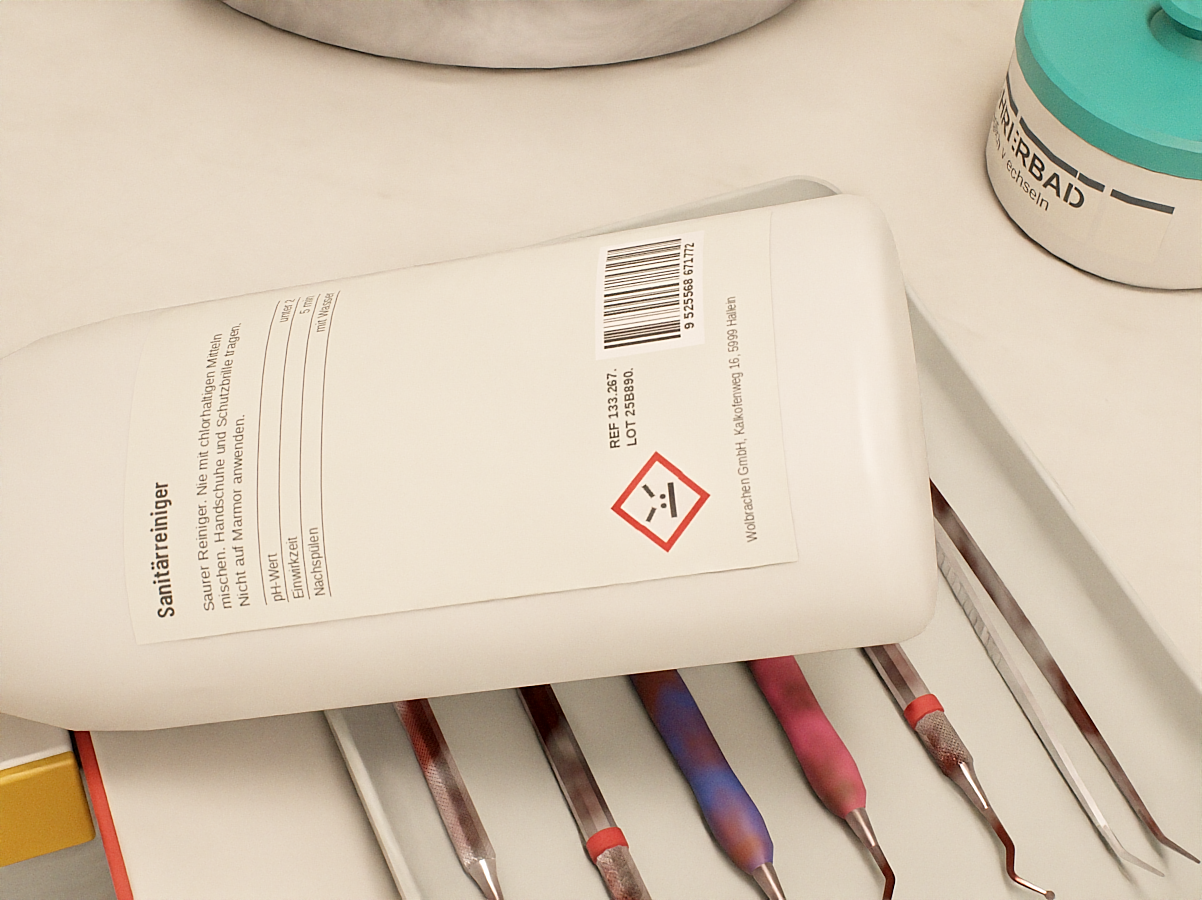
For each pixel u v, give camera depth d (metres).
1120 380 0.536
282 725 0.448
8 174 0.553
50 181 0.553
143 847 0.426
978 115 0.601
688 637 0.377
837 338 0.368
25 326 0.518
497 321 0.390
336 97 0.584
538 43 0.584
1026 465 0.491
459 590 0.377
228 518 0.388
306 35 0.595
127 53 0.589
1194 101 0.524
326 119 0.577
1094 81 0.527
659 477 0.368
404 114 0.581
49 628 0.396
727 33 0.609
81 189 0.551
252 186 0.557
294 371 0.397
